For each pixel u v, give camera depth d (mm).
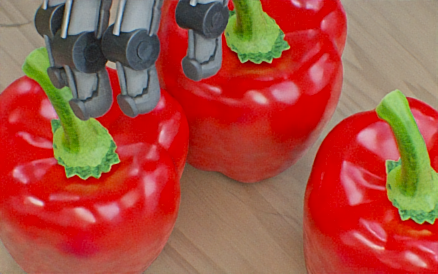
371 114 505
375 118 503
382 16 634
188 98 510
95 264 489
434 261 472
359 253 478
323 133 598
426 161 481
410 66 620
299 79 507
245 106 502
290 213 576
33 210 474
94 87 425
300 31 526
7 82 598
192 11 399
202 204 575
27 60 466
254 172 550
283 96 504
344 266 485
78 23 418
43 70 467
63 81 442
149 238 490
